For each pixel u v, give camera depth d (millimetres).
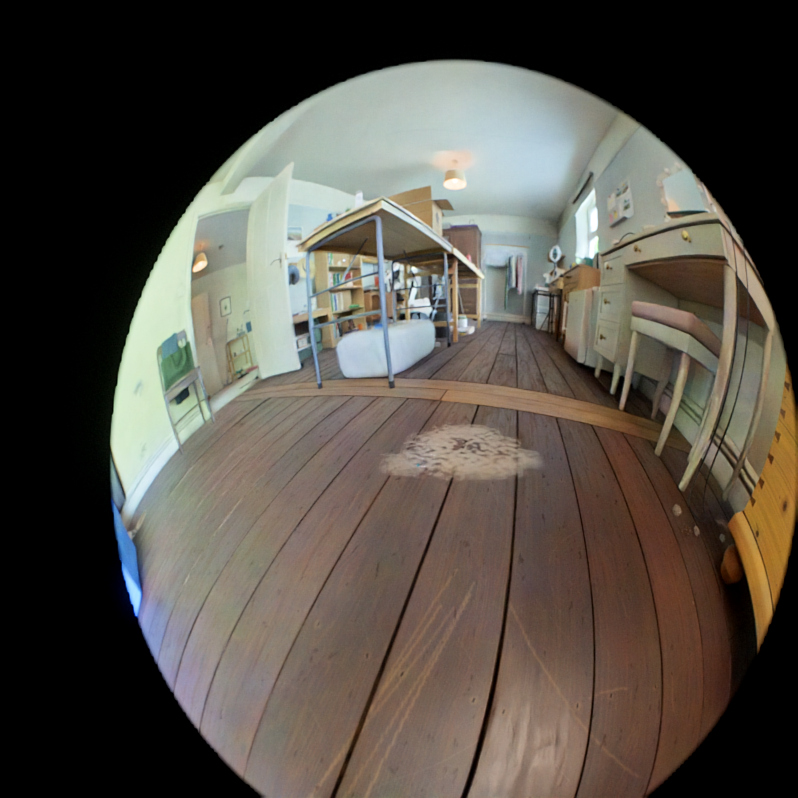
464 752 119
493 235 3449
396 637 228
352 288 2579
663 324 398
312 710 128
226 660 111
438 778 91
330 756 85
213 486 413
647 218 465
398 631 234
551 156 923
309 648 193
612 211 845
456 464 492
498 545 336
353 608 251
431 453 525
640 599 223
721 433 361
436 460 506
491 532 357
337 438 596
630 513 359
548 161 1046
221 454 564
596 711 125
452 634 235
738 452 254
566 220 2252
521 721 143
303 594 251
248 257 894
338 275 2145
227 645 132
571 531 346
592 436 593
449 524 371
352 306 2701
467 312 4182
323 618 231
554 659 196
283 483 443
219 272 1379
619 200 657
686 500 355
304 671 165
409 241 1003
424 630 238
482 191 2228
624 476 447
